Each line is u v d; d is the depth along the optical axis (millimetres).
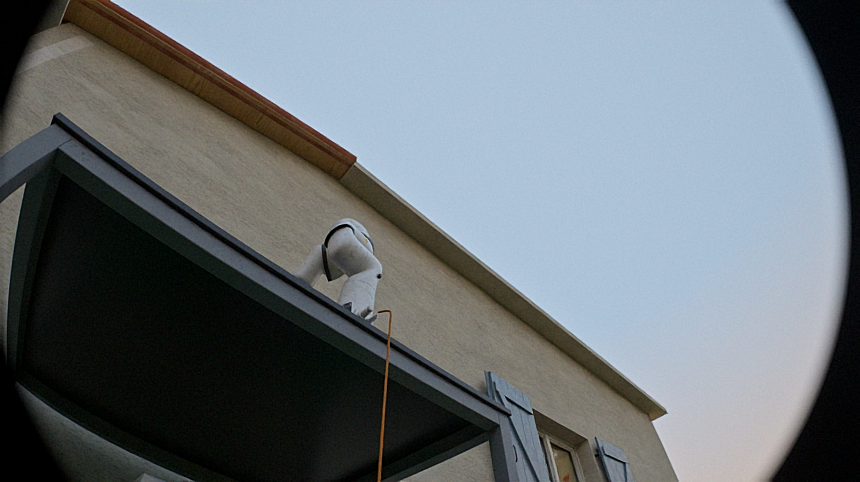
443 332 3255
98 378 985
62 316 843
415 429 1087
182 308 815
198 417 1074
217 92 2919
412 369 883
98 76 2223
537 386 3847
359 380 953
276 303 741
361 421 1063
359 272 1062
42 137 536
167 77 2752
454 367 3034
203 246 671
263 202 2678
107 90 2216
